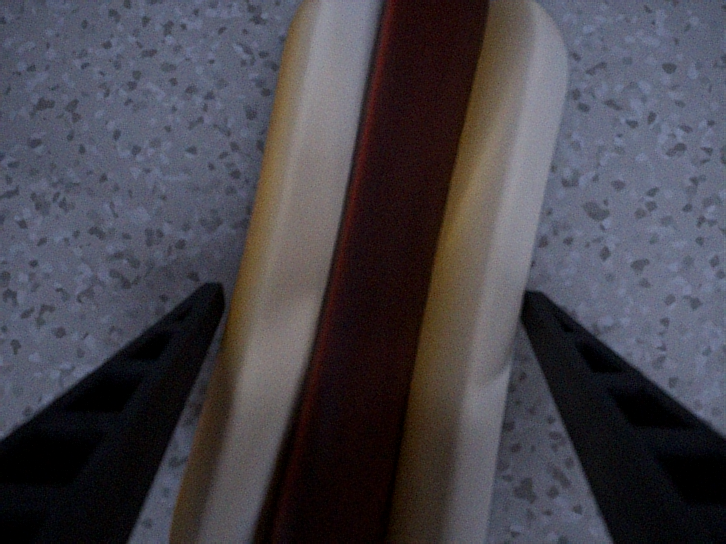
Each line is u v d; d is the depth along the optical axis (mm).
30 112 143
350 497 85
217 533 83
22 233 139
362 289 93
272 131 98
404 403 94
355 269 94
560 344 87
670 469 67
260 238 95
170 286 134
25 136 142
